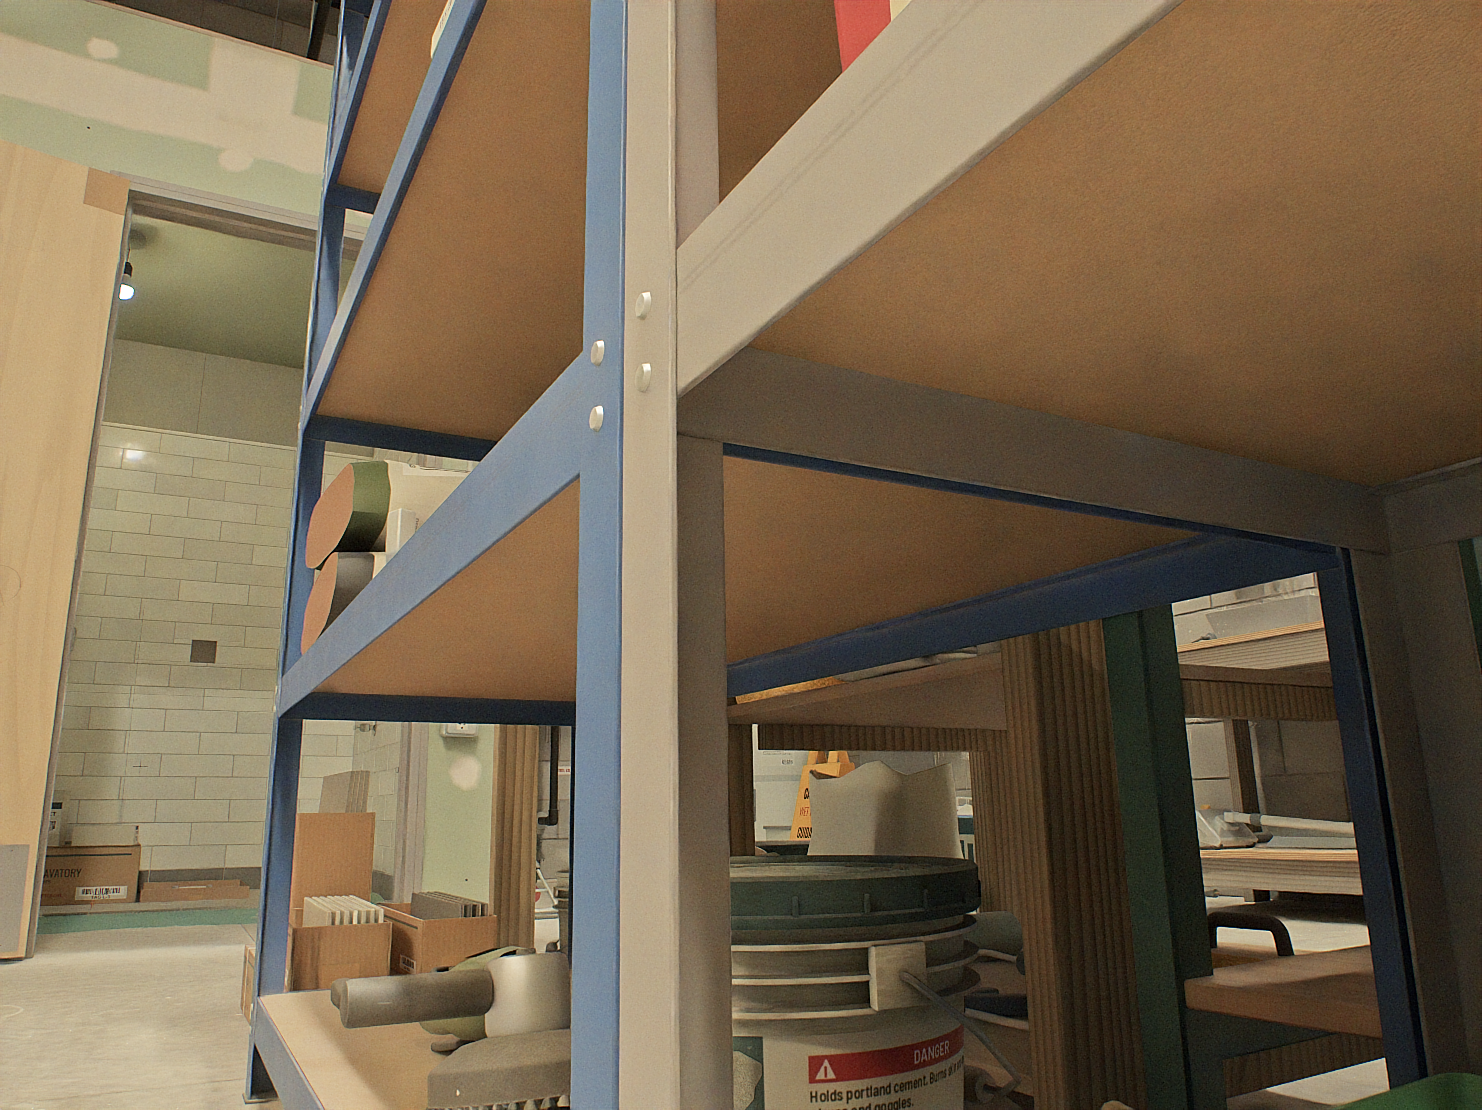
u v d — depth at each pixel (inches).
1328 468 21.14
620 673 13.50
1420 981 19.79
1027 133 10.35
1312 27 8.92
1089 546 27.27
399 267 43.47
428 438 62.12
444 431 62.31
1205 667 40.19
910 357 15.54
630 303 14.35
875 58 9.70
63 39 119.19
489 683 53.46
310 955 54.35
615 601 13.73
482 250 42.32
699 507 14.30
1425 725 21.50
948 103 8.64
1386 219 11.96
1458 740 20.90
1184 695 39.25
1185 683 39.42
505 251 42.44
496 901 82.92
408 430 61.64
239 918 138.98
